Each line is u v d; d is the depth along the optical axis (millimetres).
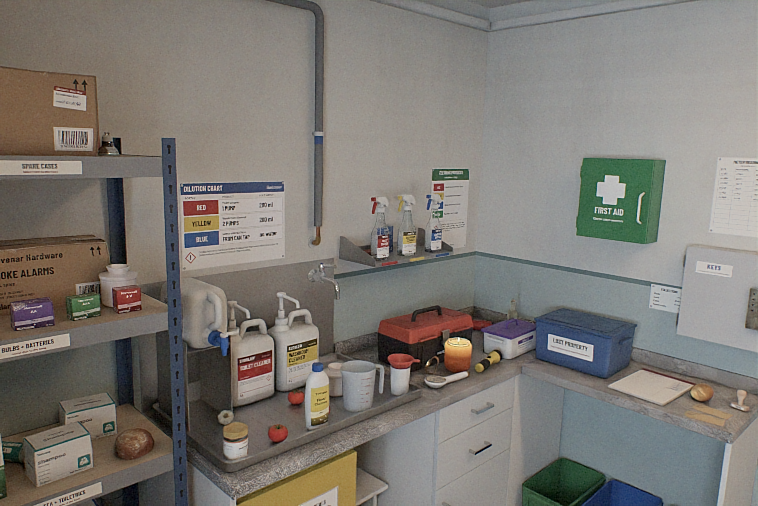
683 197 2359
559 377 2347
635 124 2466
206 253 2033
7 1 1533
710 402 2145
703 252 2244
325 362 2430
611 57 2510
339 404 2033
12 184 1600
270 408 1987
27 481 1445
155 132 1852
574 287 2744
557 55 2688
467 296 3141
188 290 1769
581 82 2618
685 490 2471
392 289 2722
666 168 2394
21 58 1573
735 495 2073
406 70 2582
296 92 2198
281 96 2155
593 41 2560
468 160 2979
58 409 1768
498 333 2542
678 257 2396
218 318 1730
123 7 1733
